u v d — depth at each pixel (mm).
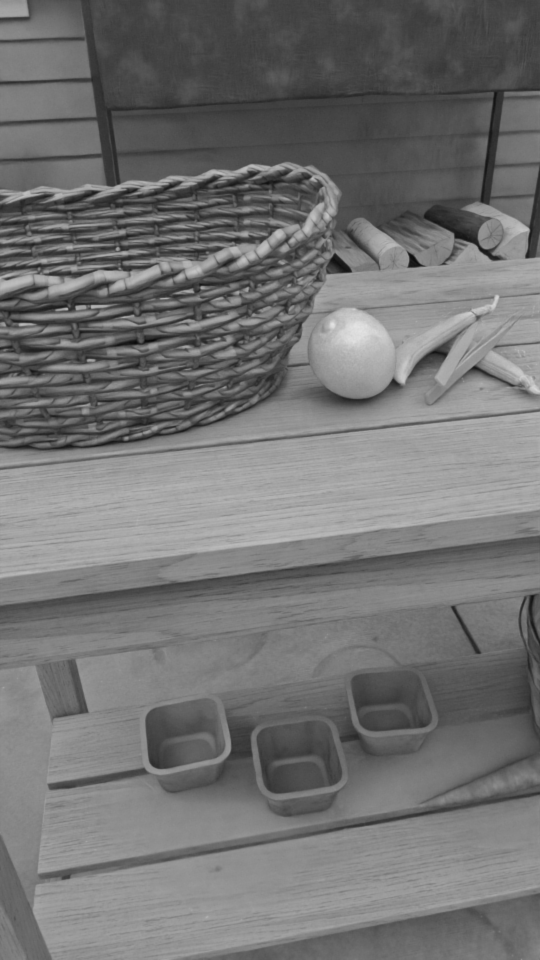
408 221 2337
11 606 419
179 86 1744
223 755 879
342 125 2274
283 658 1412
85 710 1057
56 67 2063
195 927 775
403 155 2354
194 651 1434
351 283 766
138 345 434
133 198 621
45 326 416
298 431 500
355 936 986
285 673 1380
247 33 1708
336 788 838
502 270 790
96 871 1070
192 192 619
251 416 521
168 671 1392
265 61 1745
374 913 783
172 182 613
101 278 403
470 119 2328
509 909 1010
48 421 468
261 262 435
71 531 410
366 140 2315
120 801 902
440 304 705
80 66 2072
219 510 423
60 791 916
